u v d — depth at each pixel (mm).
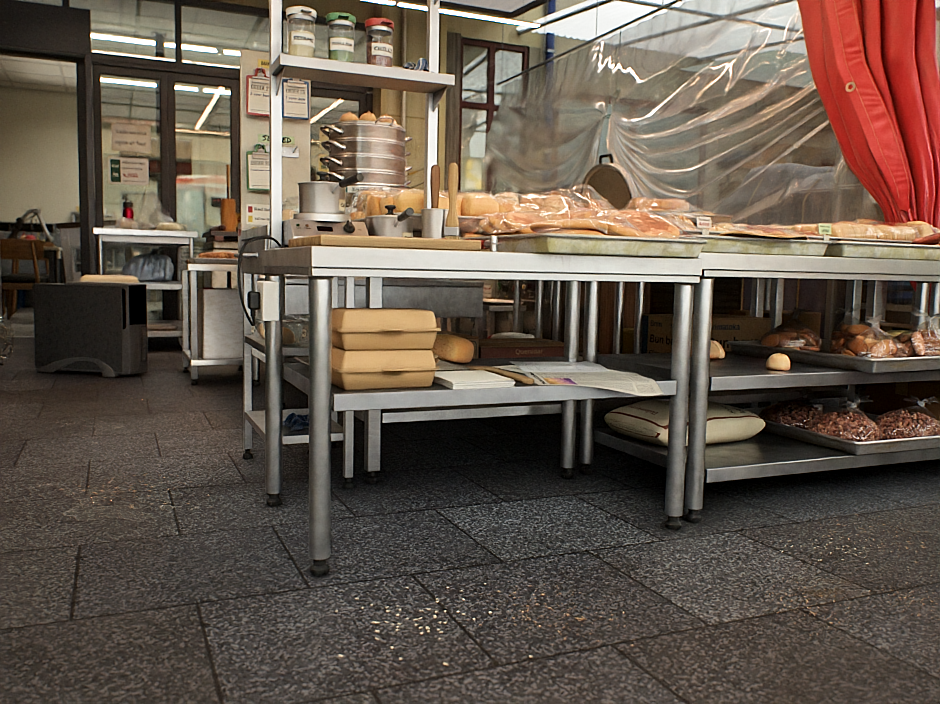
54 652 1256
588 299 2393
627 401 2587
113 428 2968
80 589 1501
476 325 4685
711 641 1344
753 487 2334
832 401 4004
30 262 10503
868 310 3005
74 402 3500
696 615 1446
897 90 3691
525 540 1829
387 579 1582
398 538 1824
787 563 1719
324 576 1590
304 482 2281
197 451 2631
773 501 2192
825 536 1905
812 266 2039
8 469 2352
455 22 7559
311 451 1569
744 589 1571
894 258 2149
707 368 1952
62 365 4384
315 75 1894
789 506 2148
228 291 4139
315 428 1560
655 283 4195
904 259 2169
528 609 1455
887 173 3684
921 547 1841
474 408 2378
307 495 2152
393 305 4468
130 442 2742
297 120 2520
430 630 1362
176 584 1534
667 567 1680
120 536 1797
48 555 1671
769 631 1387
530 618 1418
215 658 1249
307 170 2547
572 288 2326
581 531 1902
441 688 1174
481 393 1691
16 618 1373
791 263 2011
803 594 1552
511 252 1674
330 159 2778
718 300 4366
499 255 1663
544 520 1980
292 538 1808
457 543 1799
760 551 1790
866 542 1868
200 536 1808
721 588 1573
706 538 1871
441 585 1557
